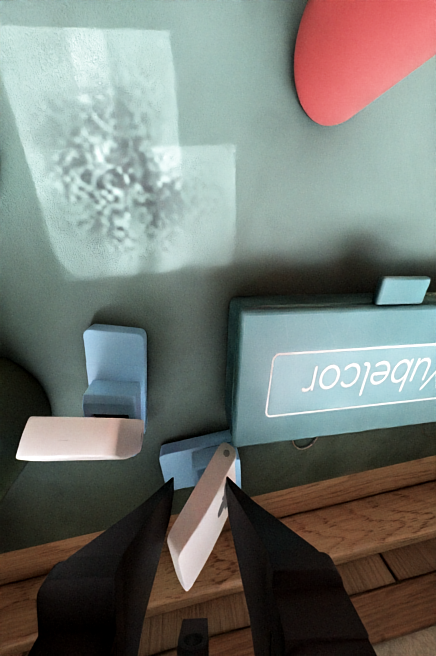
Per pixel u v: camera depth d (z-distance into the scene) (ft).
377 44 0.214
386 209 0.432
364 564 0.697
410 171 0.412
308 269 0.453
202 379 0.513
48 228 0.356
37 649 0.204
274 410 0.434
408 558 0.702
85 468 0.558
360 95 0.271
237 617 0.619
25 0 0.266
